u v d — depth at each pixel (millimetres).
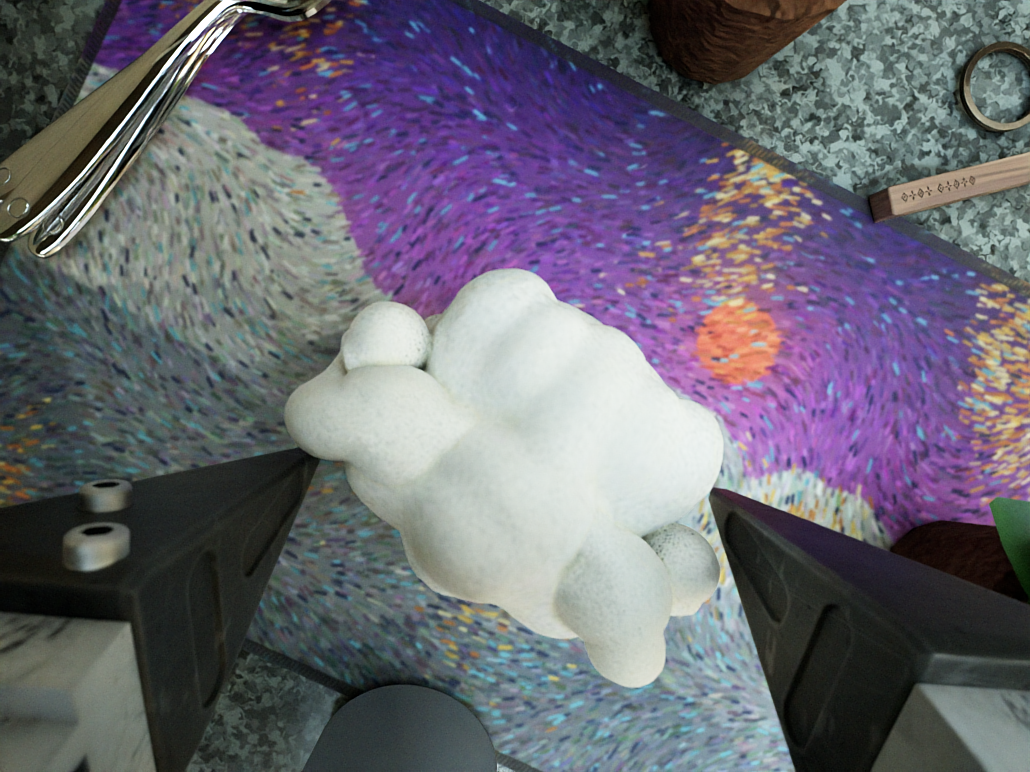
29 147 164
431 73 184
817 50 191
